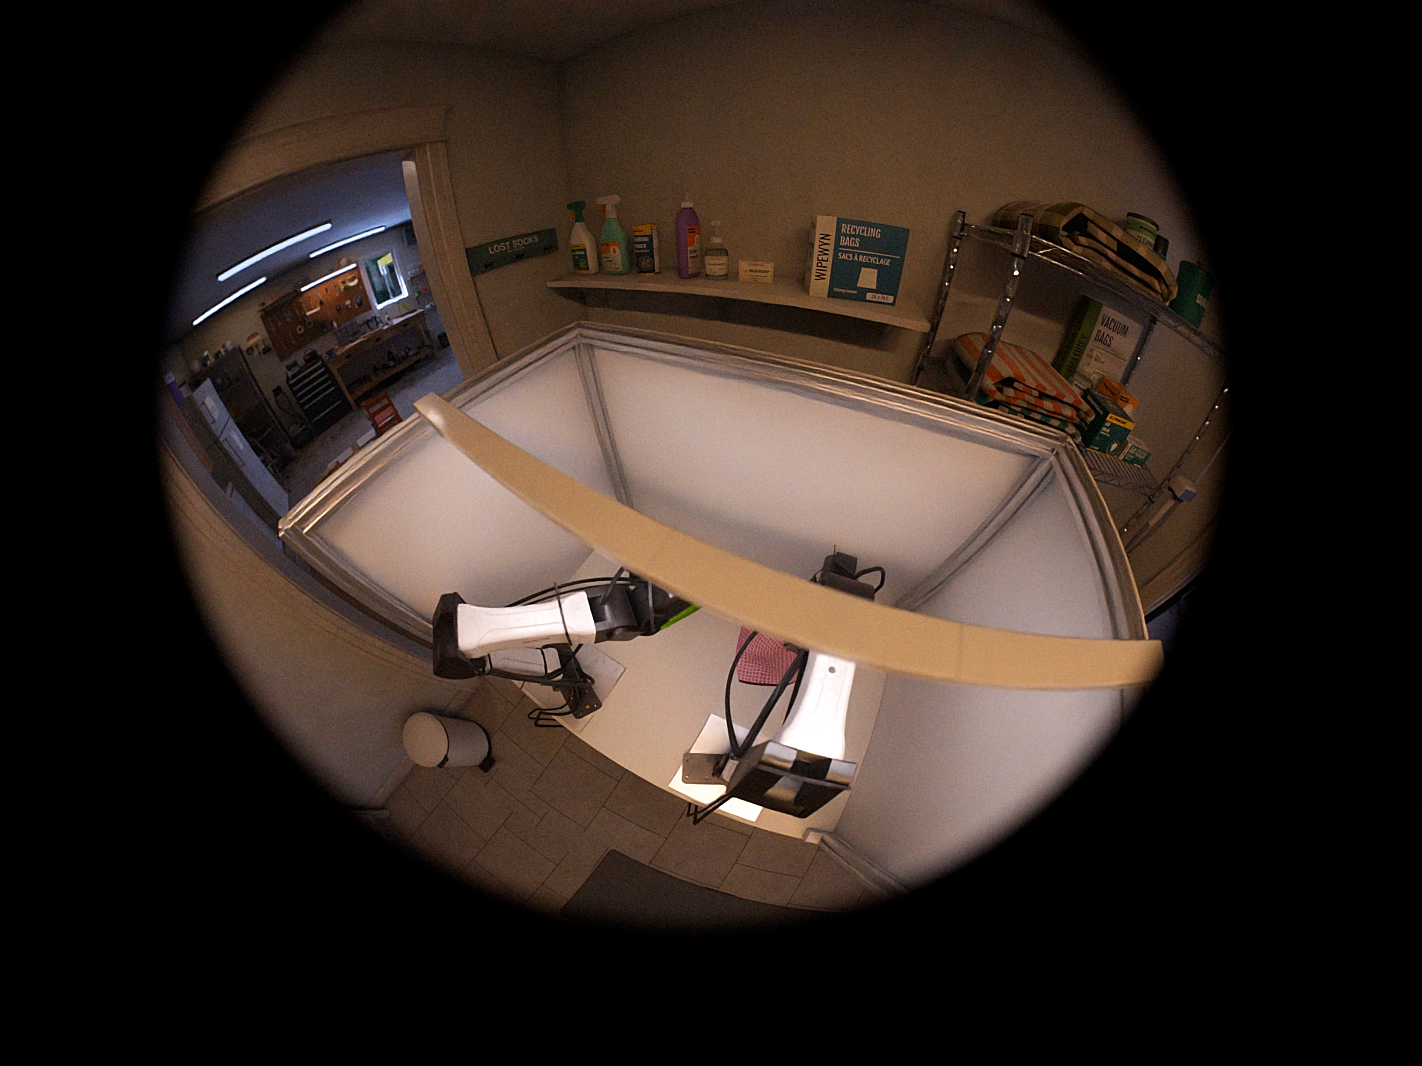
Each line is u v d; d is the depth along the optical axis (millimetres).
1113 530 124
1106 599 92
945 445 361
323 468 2109
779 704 474
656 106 719
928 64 358
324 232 1559
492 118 622
